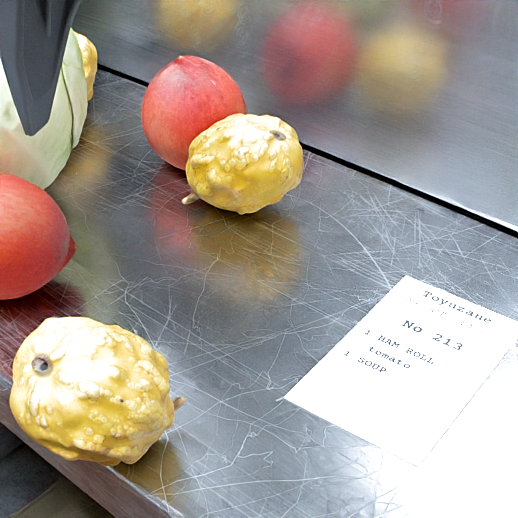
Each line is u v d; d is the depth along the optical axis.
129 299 0.495
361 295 0.493
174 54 0.680
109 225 0.555
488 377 0.437
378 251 0.526
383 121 0.570
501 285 0.497
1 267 0.456
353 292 0.495
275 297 0.494
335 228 0.546
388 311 0.480
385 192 0.578
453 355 0.450
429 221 0.550
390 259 0.519
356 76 0.567
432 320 0.472
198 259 0.524
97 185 0.594
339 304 0.487
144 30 0.691
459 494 0.379
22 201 0.462
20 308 0.491
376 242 0.533
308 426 0.415
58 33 0.307
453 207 0.591
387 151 0.580
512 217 0.535
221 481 0.389
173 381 0.442
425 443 0.402
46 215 0.470
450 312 0.477
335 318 0.478
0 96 0.475
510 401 0.423
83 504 0.863
